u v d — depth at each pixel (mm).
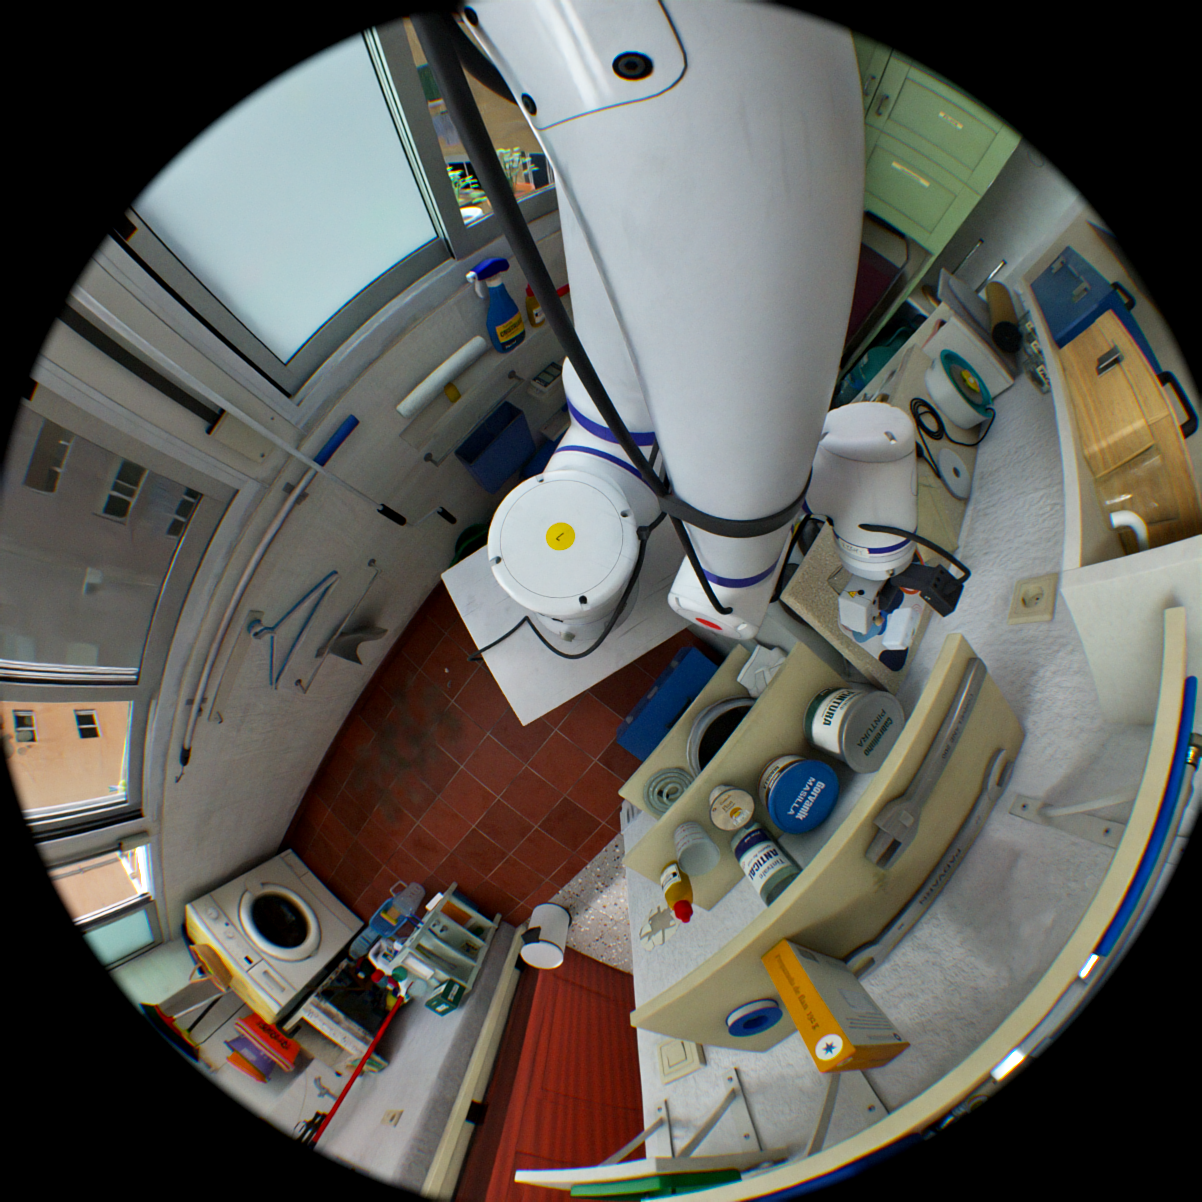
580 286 192
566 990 922
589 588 344
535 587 345
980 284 554
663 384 109
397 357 546
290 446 433
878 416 239
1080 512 112
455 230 408
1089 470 119
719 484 153
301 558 658
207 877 596
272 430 418
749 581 281
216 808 634
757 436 116
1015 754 203
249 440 371
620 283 76
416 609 1322
